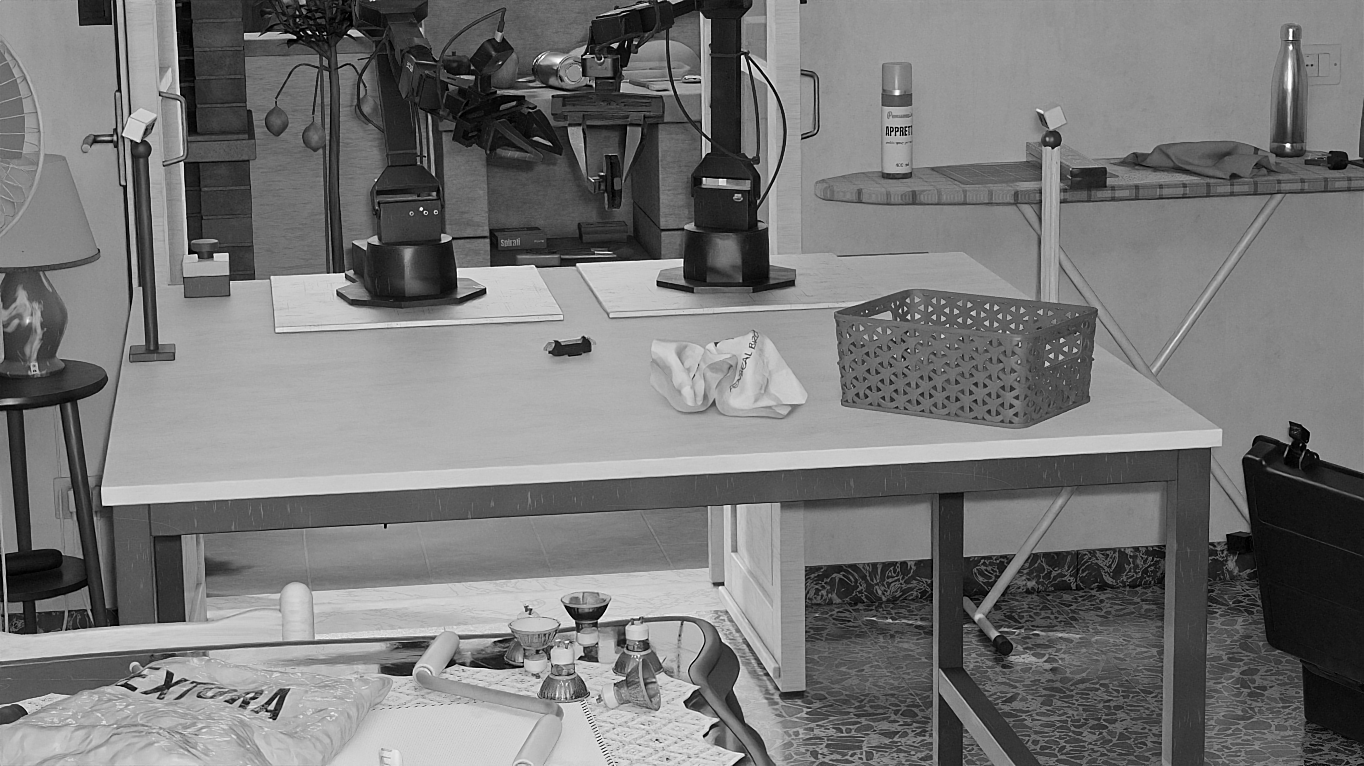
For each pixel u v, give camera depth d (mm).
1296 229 5861
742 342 3578
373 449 3411
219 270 4365
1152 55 5740
